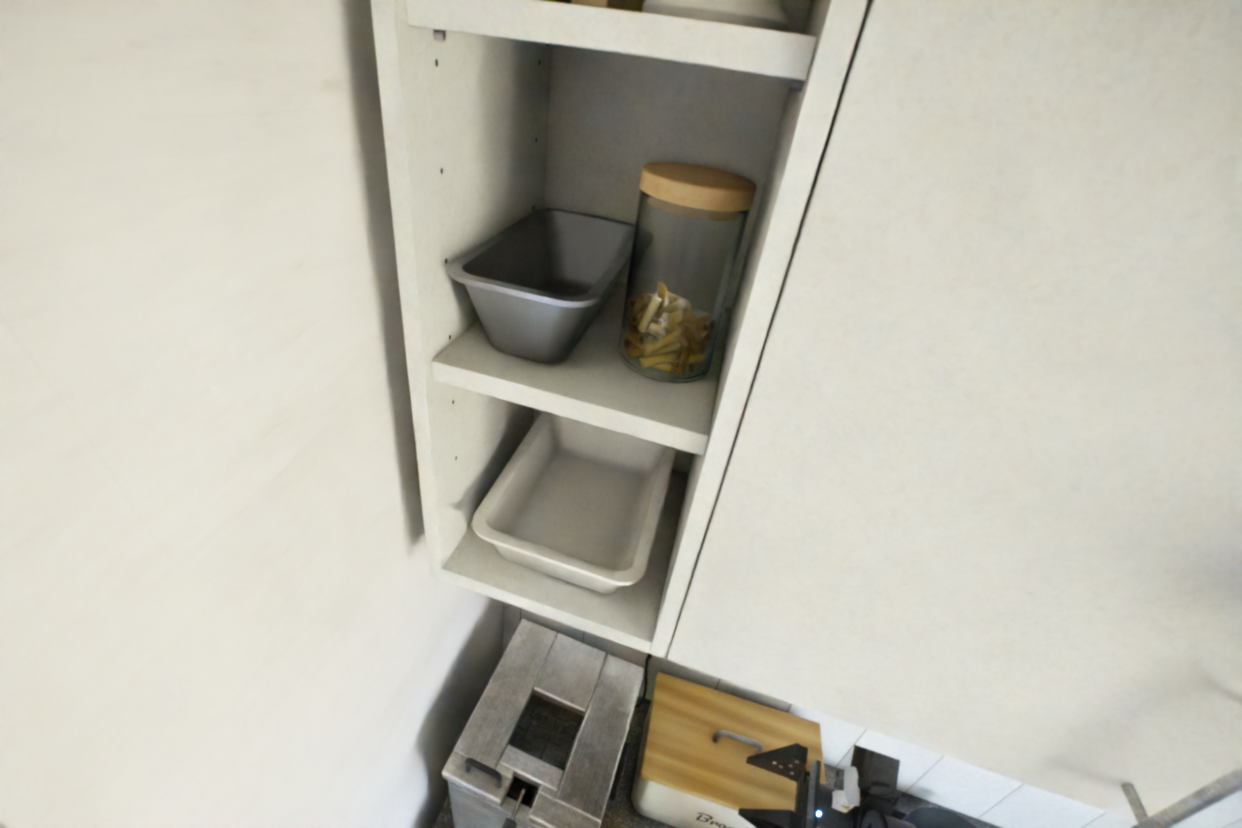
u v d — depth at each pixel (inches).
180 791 14.90
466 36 15.72
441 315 18.61
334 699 22.13
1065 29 9.27
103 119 9.22
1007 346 12.35
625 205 24.46
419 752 33.95
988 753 19.83
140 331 10.82
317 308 15.69
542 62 21.36
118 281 10.16
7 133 8.02
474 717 33.04
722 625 20.61
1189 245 10.30
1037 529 14.52
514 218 22.61
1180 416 11.94
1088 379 12.16
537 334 18.06
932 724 19.94
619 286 26.00
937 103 10.41
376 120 16.06
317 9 12.96
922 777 40.57
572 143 23.70
